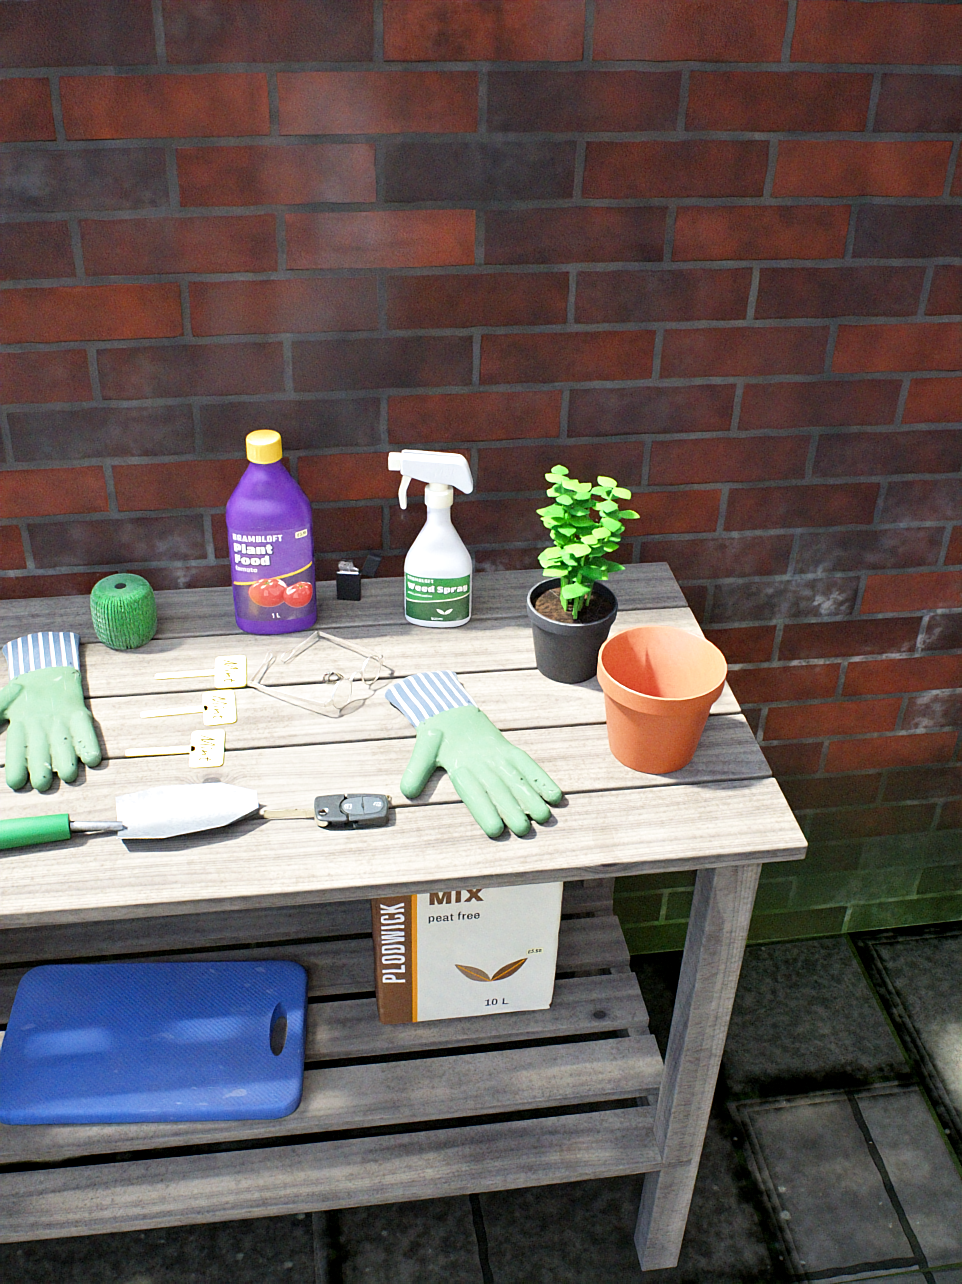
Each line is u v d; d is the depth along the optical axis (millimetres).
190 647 1571
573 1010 1814
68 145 1374
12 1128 1632
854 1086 2025
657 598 1686
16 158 1373
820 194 1525
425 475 1513
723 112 1455
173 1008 1763
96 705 1474
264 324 1518
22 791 1351
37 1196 1556
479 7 1357
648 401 1647
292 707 1480
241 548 1525
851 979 2201
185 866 1269
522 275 1530
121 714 1461
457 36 1370
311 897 1256
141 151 1389
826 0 1401
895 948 2261
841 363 1655
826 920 2262
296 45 1352
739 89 1443
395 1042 1762
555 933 1727
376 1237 1798
